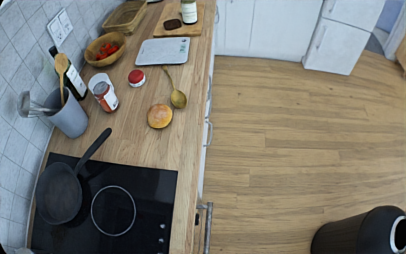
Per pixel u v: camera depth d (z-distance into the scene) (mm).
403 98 1847
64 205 525
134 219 521
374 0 1108
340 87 1914
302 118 1730
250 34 1810
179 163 612
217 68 2048
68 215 509
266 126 1701
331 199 1352
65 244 462
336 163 1499
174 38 887
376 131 1627
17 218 432
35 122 579
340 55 1741
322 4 1395
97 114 712
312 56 1833
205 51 857
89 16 829
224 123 1727
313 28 1627
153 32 953
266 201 1392
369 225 675
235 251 1221
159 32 920
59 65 539
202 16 980
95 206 535
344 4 1260
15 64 441
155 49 853
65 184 562
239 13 1628
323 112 1758
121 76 804
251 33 1799
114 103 683
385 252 522
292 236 1244
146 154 629
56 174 578
